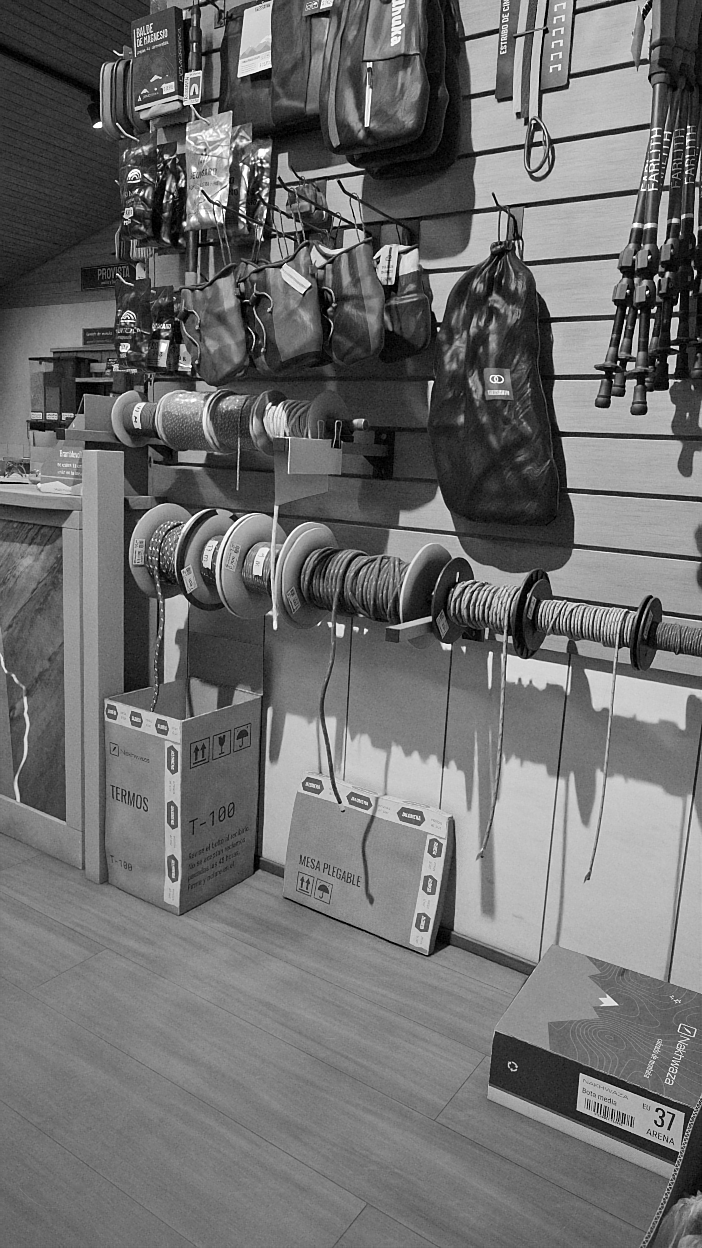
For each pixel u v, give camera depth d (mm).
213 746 1906
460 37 1569
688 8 1129
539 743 1680
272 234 1859
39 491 2041
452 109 1546
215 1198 1190
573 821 1660
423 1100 1392
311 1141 1297
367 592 1602
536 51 1480
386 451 1753
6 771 2227
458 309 1566
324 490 1651
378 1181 1232
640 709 1560
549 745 1668
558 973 1536
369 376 1769
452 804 1809
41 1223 1138
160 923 1867
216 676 2105
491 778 1749
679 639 1325
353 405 1797
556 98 1486
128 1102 1355
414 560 1524
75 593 1960
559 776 1665
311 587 1676
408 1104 1382
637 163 1426
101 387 7464
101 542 1876
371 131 1485
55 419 7462
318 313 1501
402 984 1696
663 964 1596
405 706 1843
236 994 1638
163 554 1882
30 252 7446
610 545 1532
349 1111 1361
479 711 1745
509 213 1508
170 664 2235
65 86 5266
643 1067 1306
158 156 1895
